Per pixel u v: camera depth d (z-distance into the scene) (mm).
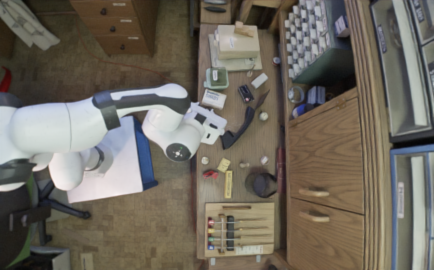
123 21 1183
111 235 1478
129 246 1488
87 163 804
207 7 1264
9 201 761
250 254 928
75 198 1017
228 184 934
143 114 1610
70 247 1420
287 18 901
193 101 1678
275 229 977
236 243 924
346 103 503
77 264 1413
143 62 1653
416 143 418
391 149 405
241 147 996
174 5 1746
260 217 953
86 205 1474
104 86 1587
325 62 685
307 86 876
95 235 1460
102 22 1174
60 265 1283
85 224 1457
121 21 1181
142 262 1489
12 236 764
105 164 1007
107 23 1188
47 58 1538
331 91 891
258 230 945
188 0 1770
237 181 976
